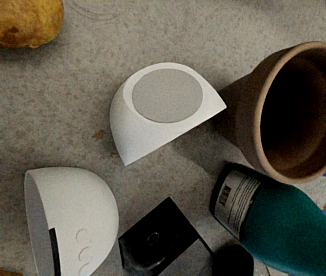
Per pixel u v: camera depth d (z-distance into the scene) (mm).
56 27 149
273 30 251
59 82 183
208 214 260
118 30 193
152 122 126
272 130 225
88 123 196
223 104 145
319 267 142
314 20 269
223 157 254
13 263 193
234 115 173
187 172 240
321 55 158
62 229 122
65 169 159
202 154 243
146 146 127
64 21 177
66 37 180
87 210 138
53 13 141
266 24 246
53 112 185
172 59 214
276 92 217
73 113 191
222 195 236
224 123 197
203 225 260
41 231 140
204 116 127
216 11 222
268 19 246
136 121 129
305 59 168
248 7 234
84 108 193
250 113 142
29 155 184
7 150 178
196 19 216
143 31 200
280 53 145
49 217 121
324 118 189
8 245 189
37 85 178
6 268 194
